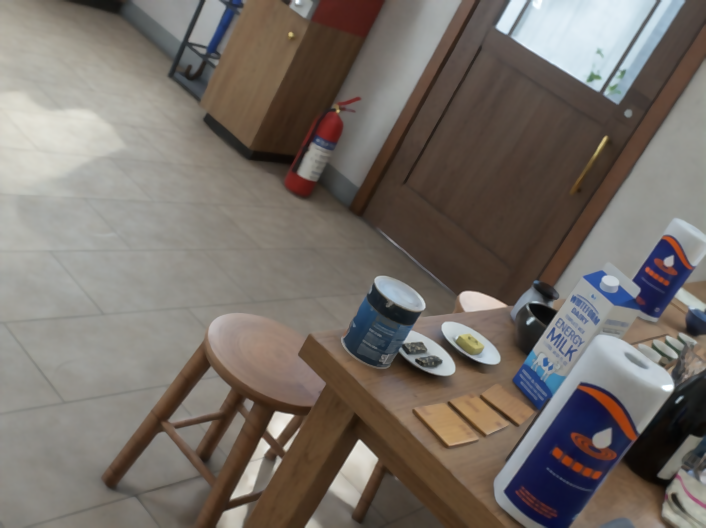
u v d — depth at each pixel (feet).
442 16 12.659
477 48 12.335
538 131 11.854
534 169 11.894
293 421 7.181
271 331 6.110
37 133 10.470
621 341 3.824
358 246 12.458
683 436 4.694
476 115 12.400
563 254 11.581
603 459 3.668
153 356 7.721
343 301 10.632
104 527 5.791
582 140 11.494
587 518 4.157
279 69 12.725
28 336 7.109
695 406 4.662
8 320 7.160
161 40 16.132
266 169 13.341
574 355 4.800
